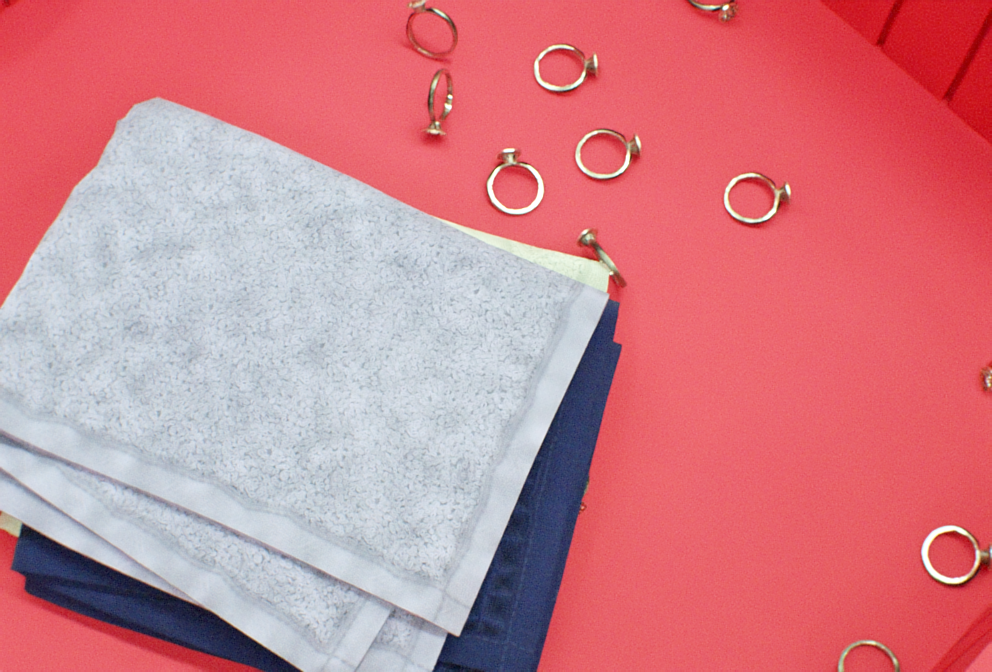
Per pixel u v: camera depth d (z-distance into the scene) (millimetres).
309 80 655
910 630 586
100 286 564
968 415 621
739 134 661
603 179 645
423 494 546
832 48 681
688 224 643
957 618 589
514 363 563
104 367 555
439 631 543
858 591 591
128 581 550
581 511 592
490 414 555
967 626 589
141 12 662
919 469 611
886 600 590
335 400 555
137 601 553
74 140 637
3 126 637
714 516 598
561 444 572
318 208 578
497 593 555
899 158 663
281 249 575
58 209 625
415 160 645
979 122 665
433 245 576
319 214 577
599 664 573
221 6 666
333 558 538
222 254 573
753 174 649
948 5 636
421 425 554
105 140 638
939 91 671
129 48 655
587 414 578
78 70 650
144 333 560
